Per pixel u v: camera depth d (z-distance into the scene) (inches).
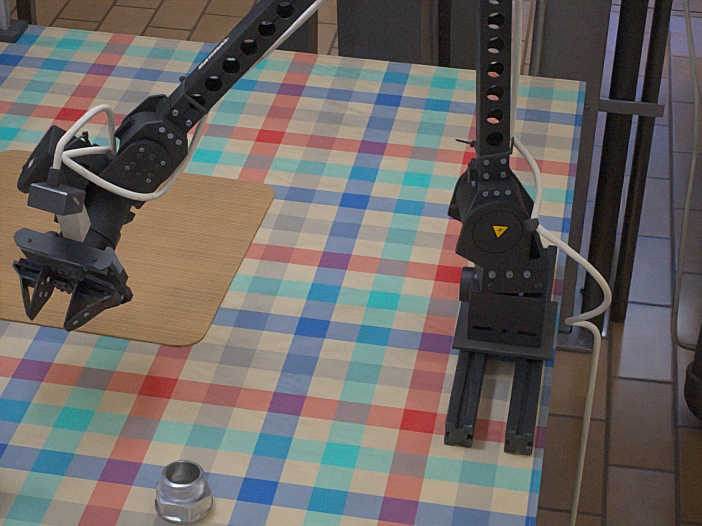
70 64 95.50
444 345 73.17
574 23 110.21
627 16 109.88
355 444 67.21
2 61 95.59
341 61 96.79
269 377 70.84
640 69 163.36
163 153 64.74
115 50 97.21
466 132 89.87
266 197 83.28
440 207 83.13
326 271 77.92
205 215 81.66
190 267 77.69
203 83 64.06
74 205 63.04
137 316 74.20
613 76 112.90
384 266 78.42
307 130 89.57
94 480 64.89
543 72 112.57
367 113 91.41
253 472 65.57
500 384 70.87
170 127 64.48
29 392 69.50
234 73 63.94
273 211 82.36
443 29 122.87
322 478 65.38
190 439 67.19
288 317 74.65
